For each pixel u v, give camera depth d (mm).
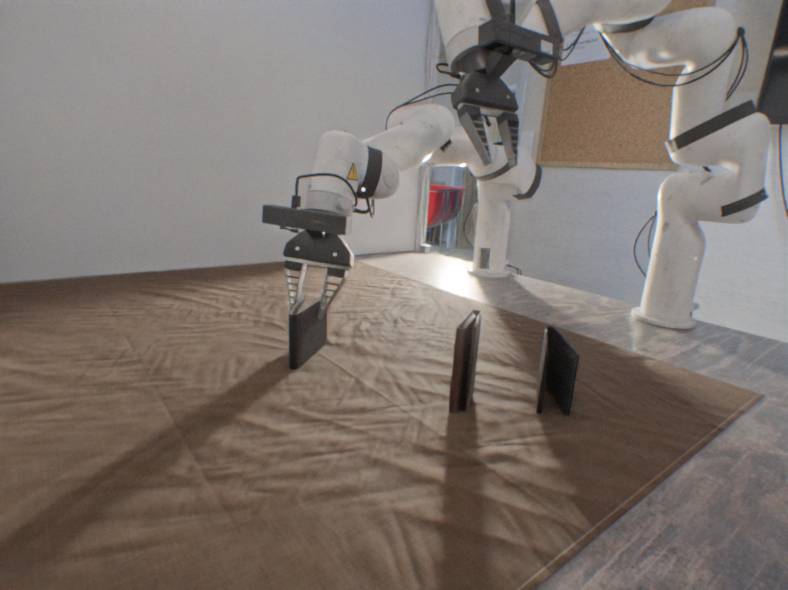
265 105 1256
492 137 6522
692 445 522
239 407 547
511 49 583
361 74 1410
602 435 532
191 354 687
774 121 1366
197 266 1249
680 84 824
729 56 784
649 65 858
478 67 635
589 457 488
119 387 578
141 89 1073
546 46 605
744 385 694
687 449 514
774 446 532
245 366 658
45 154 995
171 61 1096
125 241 1128
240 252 1312
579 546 368
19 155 969
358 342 773
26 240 1010
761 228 1544
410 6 1457
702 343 872
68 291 962
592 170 1964
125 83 1051
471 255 6188
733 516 414
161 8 1058
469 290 1170
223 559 337
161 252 1185
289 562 338
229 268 1253
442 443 498
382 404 573
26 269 1023
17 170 973
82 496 391
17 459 433
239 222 1290
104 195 1079
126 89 1055
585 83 1927
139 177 1114
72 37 975
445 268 1424
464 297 1096
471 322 562
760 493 448
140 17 1038
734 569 356
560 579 338
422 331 845
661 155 1739
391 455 472
